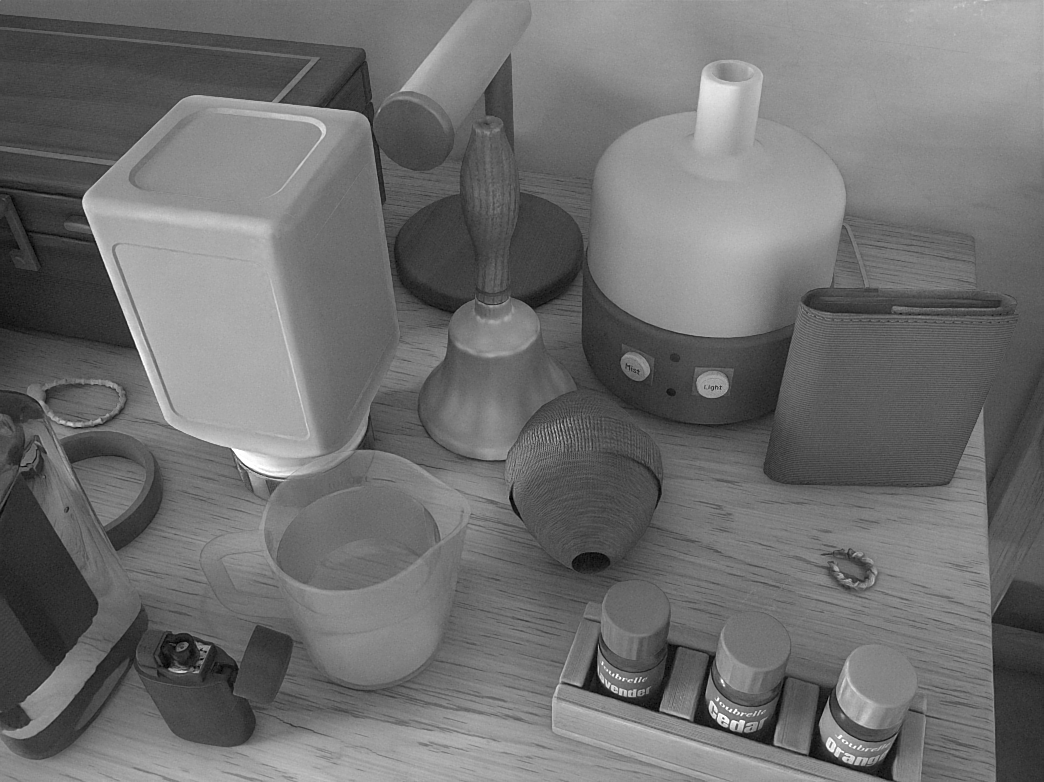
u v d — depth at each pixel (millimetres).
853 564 436
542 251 581
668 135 464
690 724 356
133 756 378
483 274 447
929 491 465
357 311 411
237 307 367
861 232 614
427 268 572
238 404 407
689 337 451
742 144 432
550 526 407
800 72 596
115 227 353
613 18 606
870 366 413
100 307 526
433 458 486
